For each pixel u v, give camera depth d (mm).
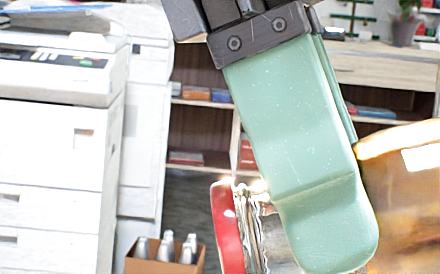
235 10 299
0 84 2726
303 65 297
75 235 2839
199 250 3769
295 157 300
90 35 2876
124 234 3811
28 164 2805
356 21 11652
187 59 6456
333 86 362
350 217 303
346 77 5861
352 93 6505
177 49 6445
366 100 6513
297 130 300
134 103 3677
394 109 6477
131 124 3689
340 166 298
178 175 6268
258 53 299
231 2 299
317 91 297
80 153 2802
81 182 2815
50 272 2860
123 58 3183
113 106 2967
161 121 3701
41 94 2753
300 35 296
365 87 6500
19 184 2832
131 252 3643
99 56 2879
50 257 2849
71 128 2790
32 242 2841
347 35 11649
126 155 3707
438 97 5884
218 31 299
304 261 307
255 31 297
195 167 5935
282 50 298
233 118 6517
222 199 327
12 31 2987
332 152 298
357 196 303
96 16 3205
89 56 2878
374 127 6543
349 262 304
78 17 3202
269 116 300
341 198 303
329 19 6307
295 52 297
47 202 2823
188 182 6088
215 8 300
